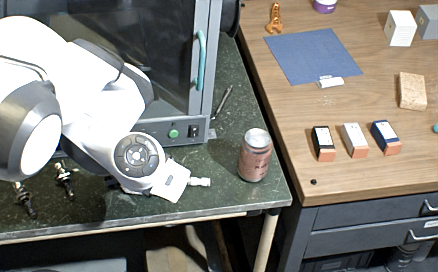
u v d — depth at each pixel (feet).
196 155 4.778
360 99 5.253
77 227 4.290
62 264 6.378
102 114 3.352
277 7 6.024
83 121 3.343
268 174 4.706
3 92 2.068
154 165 3.272
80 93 2.658
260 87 5.343
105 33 4.810
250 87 5.346
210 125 5.004
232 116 5.092
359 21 6.007
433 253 6.832
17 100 2.055
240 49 6.328
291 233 5.010
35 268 6.322
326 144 4.715
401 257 6.352
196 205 4.459
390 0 6.293
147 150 3.253
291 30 5.825
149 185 3.477
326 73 5.431
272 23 5.828
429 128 5.082
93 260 6.438
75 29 4.815
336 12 6.077
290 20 5.929
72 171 4.412
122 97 3.377
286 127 4.962
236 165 4.741
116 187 4.097
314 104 5.168
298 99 5.193
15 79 2.145
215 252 6.619
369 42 5.795
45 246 6.505
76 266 6.375
